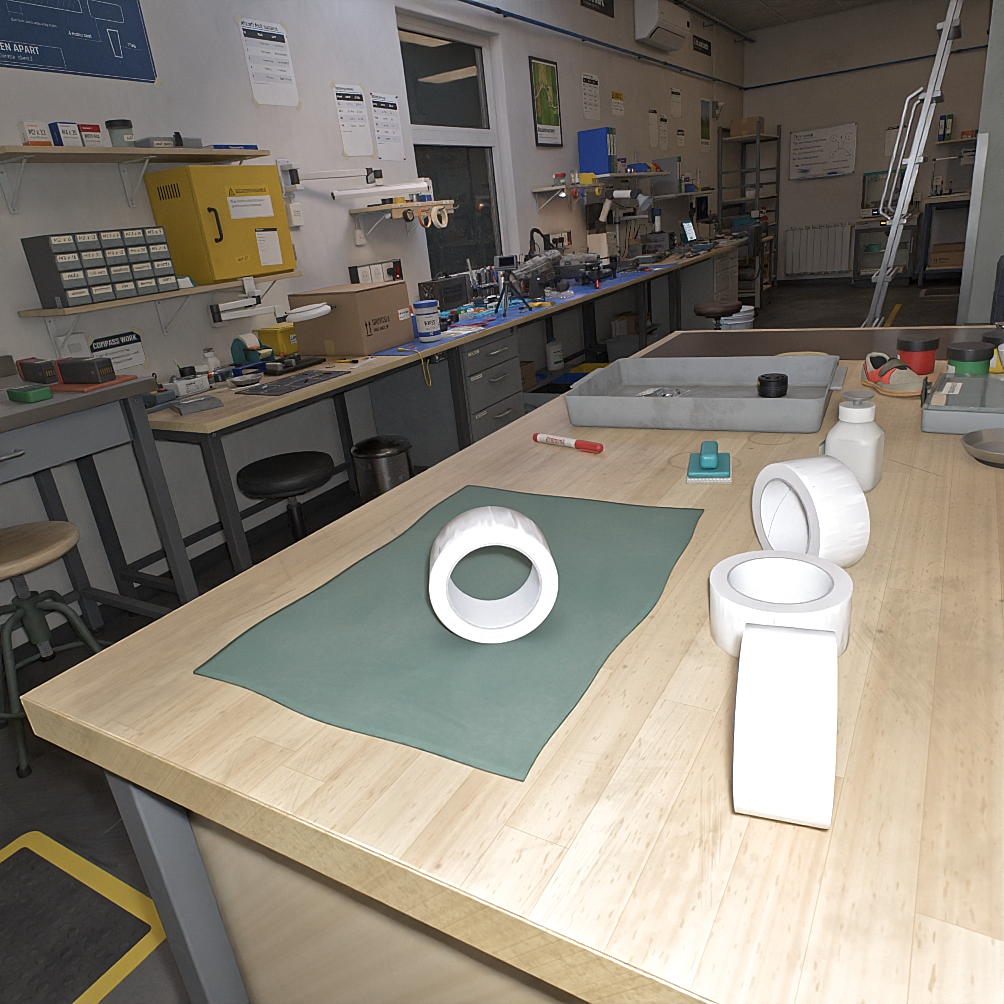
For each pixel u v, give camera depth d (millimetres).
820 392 1257
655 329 6315
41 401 1773
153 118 2598
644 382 1442
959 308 3011
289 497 2650
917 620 599
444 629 659
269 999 776
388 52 3579
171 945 737
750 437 1082
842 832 413
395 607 707
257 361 2779
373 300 2780
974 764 449
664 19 5994
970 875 379
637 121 6237
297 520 2671
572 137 5274
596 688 559
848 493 632
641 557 749
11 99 2214
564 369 4939
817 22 8236
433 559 613
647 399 1147
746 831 420
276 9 2997
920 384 1167
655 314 6383
